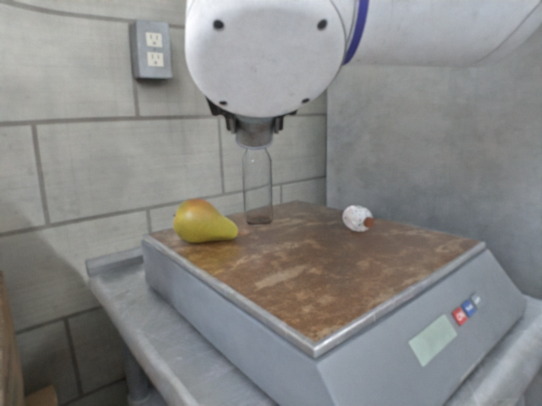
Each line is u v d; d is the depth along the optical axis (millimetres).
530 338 454
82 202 704
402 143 789
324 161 1138
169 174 812
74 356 732
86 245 720
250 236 595
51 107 643
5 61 589
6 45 588
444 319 397
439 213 745
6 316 440
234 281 429
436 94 710
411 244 533
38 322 679
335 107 924
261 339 359
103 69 691
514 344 439
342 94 899
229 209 931
